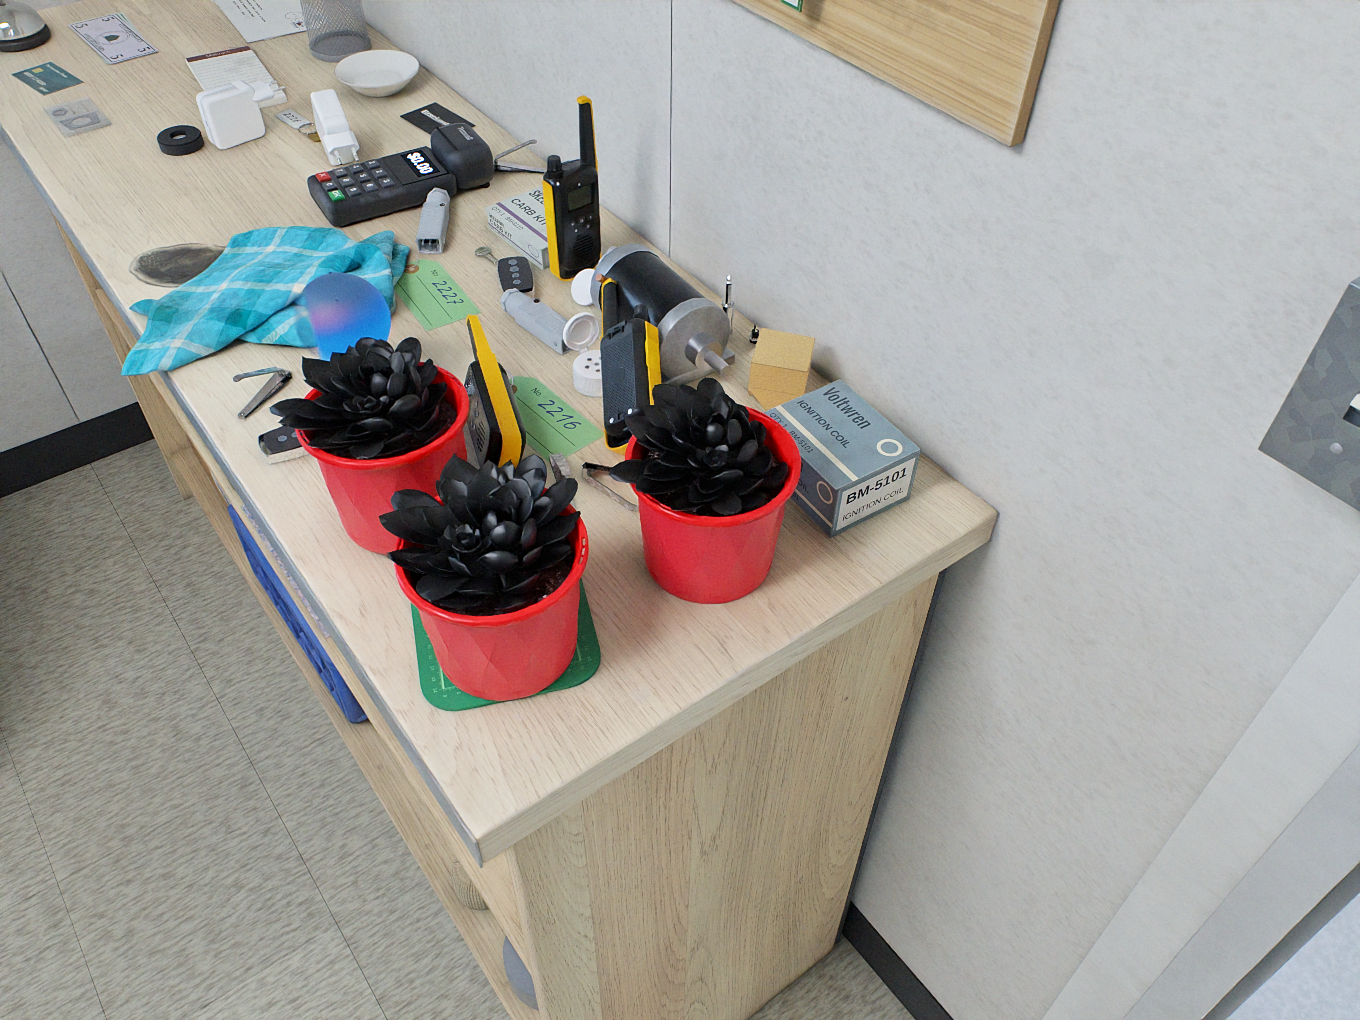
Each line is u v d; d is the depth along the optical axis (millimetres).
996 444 886
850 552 881
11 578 2045
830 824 1215
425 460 809
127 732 1818
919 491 930
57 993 1530
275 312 1062
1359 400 572
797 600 846
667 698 782
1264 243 633
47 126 1353
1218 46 607
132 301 1106
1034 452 855
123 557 2083
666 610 838
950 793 1182
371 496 817
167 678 1893
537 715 771
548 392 1015
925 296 880
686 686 789
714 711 810
